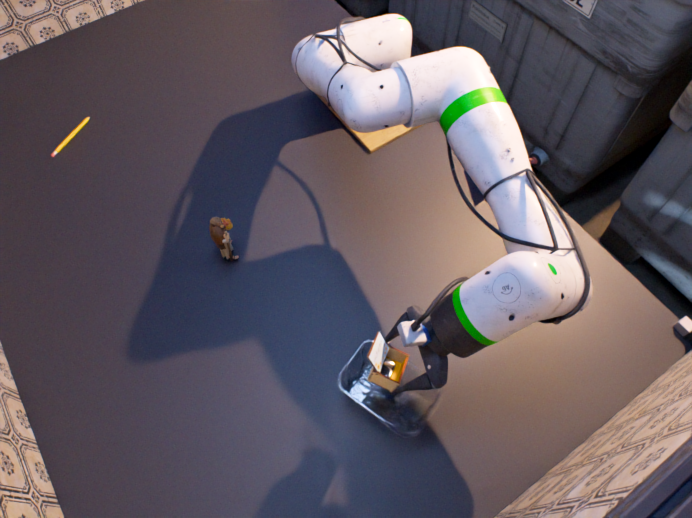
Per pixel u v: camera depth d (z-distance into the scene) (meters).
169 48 1.628
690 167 1.625
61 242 1.281
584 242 1.249
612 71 1.650
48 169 1.397
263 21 1.682
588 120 1.840
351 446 1.031
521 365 1.104
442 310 0.795
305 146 1.416
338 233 1.277
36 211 1.329
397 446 1.029
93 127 1.469
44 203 1.341
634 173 2.391
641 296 1.176
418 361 1.114
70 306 1.194
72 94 1.538
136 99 1.520
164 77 1.563
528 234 0.830
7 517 0.806
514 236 0.847
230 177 1.369
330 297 1.192
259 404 1.076
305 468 1.012
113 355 1.134
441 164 1.376
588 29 1.617
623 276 1.202
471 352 0.796
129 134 1.453
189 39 1.647
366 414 1.061
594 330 1.139
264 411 1.068
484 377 1.093
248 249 1.260
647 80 1.565
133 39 1.655
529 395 1.073
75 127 1.471
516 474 0.998
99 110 1.502
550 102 1.948
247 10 1.713
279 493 0.991
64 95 1.536
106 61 1.606
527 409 1.059
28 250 1.272
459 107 0.909
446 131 0.947
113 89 1.543
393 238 1.266
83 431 1.055
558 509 0.630
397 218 1.295
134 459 1.026
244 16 1.698
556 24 1.710
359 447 1.030
